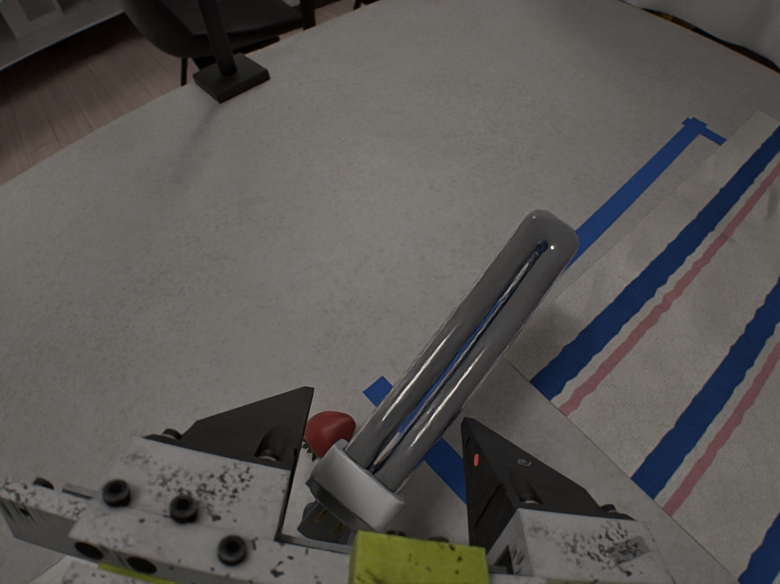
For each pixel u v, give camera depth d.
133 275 0.305
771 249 0.284
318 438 0.212
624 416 0.229
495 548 0.123
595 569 0.103
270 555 0.090
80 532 0.083
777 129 0.362
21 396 0.256
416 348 0.261
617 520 0.118
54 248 0.326
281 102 0.413
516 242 0.180
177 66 2.002
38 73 2.152
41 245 0.329
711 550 0.187
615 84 0.406
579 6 0.510
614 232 0.302
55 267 0.315
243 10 1.264
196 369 0.261
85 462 0.231
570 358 0.250
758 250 0.285
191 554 0.086
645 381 0.239
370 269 0.295
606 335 0.257
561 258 0.178
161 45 1.100
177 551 0.086
